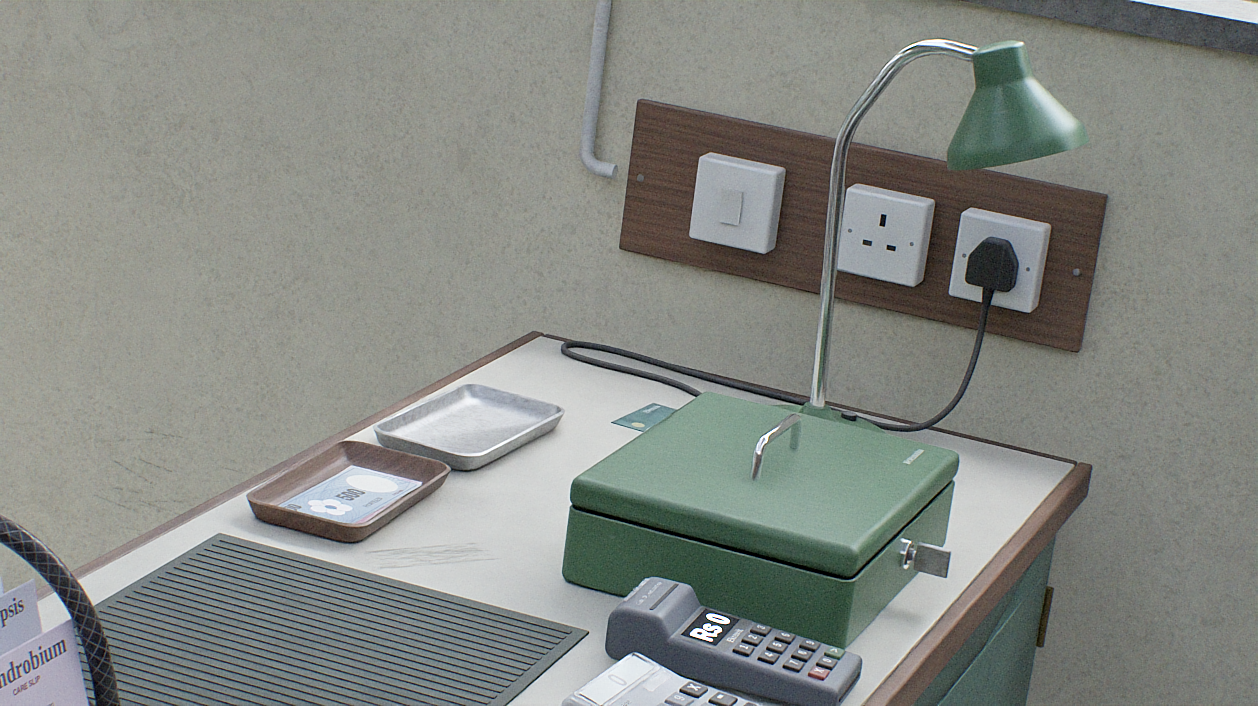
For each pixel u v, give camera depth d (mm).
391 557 2145
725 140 2769
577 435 2493
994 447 2618
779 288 2798
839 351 2788
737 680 1965
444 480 2299
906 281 2695
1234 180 2597
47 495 3207
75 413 3165
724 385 2700
